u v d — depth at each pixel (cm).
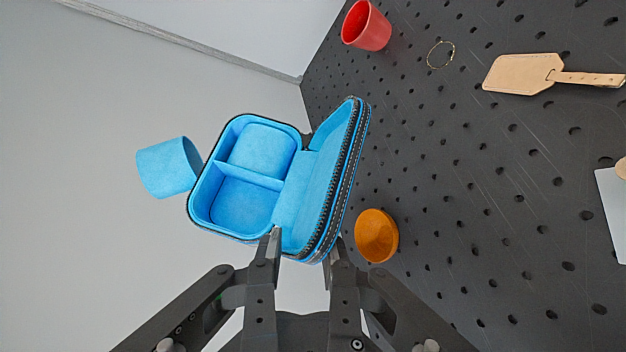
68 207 43.4
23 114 47.6
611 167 30.5
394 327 11.8
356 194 68.5
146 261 44.9
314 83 95.0
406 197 54.8
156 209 50.5
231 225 25.8
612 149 30.5
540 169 36.1
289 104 94.8
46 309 35.7
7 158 42.8
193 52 82.8
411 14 59.1
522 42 39.6
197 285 11.2
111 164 50.8
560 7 36.1
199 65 80.8
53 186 43.9
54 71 55.3
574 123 33.6
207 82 78.4
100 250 42.4
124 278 42.0
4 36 53.9
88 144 50.6
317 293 58.4
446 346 9.0
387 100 62.6
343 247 15.6
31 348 33.2
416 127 54.6
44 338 34.2
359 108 17.2
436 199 48.9
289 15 82.9
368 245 59.2
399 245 55.0
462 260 43.7
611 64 31.4
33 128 47.2
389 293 11.3
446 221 46.8
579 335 31.2
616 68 31.0
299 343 8.9
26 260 37.4
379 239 58.9
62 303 36.9
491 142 41.8
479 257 41.5
